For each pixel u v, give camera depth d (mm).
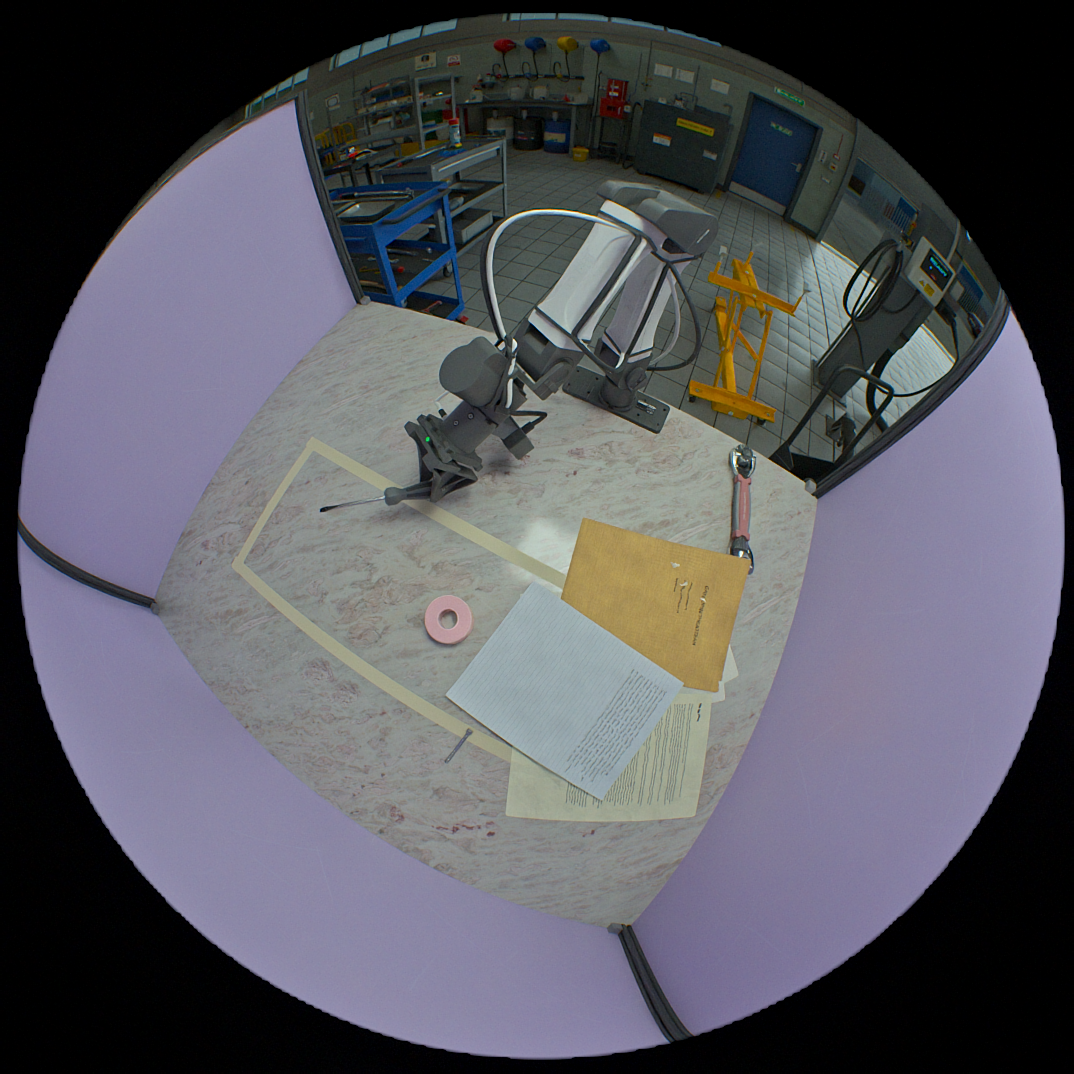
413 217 1076
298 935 131
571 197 2562
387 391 674
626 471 629
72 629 179
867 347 1419
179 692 384
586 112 2591
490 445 637
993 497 166
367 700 500
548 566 574
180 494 536
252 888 158
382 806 446
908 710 218
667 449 646
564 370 430
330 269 625
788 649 524
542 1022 105
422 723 494
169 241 204
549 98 2438
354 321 747
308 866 265
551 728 496
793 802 310
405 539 581
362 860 346
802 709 409
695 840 435
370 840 406
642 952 287
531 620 545
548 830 446
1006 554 133
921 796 129
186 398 460
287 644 519
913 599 283
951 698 161
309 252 540
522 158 3082
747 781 427
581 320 362
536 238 2236
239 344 524
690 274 2162
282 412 661
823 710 364
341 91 1848
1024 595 88
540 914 383
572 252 2174
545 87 2235
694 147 2282
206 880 109
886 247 762
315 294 635
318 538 577
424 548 578
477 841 436
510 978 200
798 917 149
